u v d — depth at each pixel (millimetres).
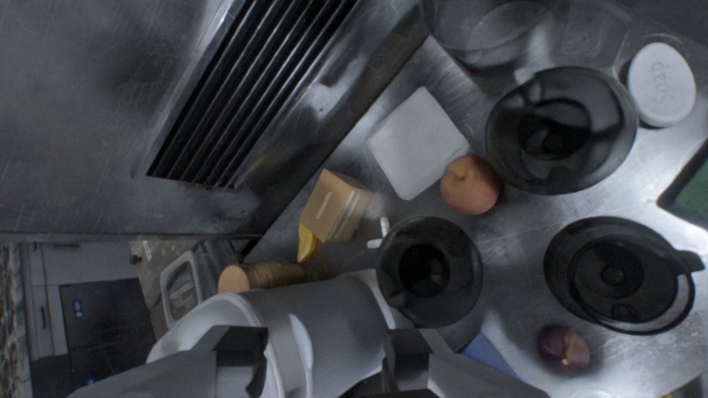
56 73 316
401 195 482
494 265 436
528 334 405
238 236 719
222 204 603
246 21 367
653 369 337
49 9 279
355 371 348
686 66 327
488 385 60
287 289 347
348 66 524
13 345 1748
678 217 338
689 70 327
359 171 577
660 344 336
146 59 352
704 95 336
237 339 76
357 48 506
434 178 482
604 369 360
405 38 551
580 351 347
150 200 500
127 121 390
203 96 408
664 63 337
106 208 466
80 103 347
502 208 438
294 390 264
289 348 279
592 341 368
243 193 614
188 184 496
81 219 459
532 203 418
